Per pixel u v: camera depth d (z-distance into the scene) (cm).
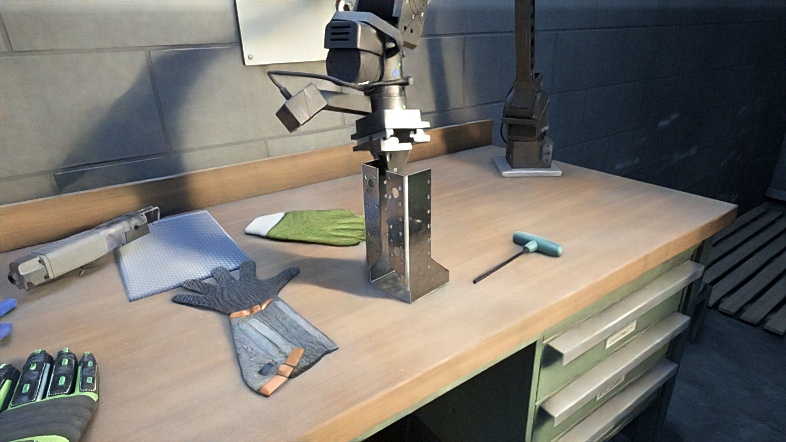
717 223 86.6
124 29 81.9
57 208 82.0
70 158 83.2
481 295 62.8
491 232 81.8
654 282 84.5
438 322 57.3
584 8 151.4
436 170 118.0
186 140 93.5
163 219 91.2
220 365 51.0
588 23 154.9
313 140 109.7
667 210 89.0
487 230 82.6
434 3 117.5
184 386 48.1
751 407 155.2
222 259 74.4
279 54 97.5
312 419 43.6
